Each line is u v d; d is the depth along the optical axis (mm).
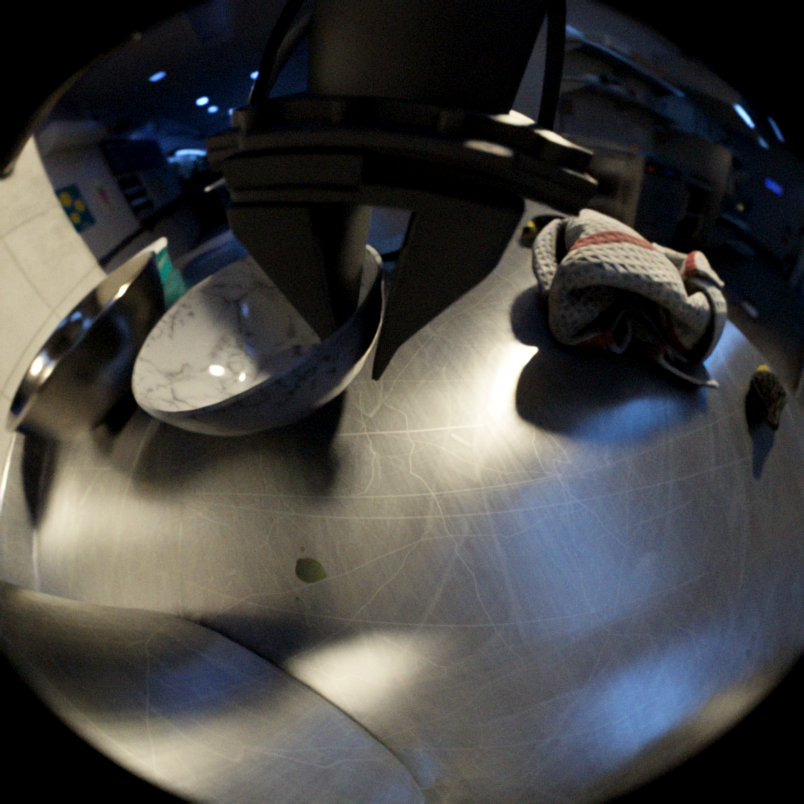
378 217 199
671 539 85
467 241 53
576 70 678
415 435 138
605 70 598
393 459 132
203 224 4187
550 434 127
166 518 127
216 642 74
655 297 101
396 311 77
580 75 716
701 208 1319
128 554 113
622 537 93
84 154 739
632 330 147
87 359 116
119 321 134
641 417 122
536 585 91
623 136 1212
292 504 126
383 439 139
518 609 86
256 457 143
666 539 86
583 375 142
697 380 114
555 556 96
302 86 3978
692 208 1464
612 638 68
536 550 99
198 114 3089
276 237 55
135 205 1884
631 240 106
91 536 121
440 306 73
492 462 124
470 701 64
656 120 936
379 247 224
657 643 58
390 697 69
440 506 117
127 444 165
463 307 186
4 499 89
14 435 131
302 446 143
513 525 107
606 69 584
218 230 3984
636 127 1096
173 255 2857
